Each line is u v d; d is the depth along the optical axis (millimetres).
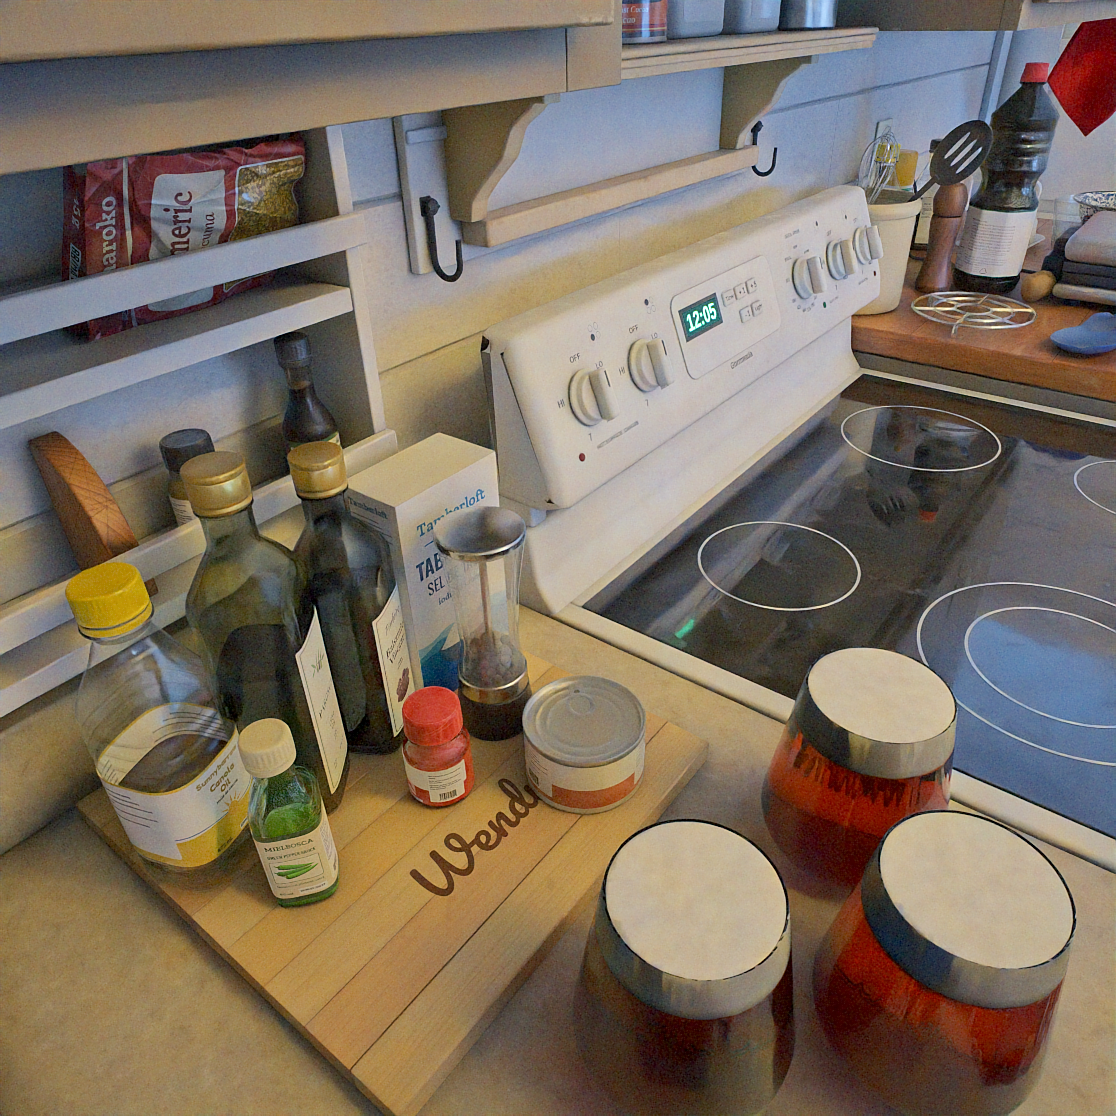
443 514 590
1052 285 1304
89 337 481
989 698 666
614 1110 430
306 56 267
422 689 559
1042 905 370
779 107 1149
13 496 521
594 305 729
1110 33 1623
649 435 787
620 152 879
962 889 378
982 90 1875
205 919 506
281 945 491
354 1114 431
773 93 964
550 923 498
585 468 718
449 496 589
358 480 581
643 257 999
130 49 210
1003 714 651
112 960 505
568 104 791
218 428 621
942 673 692
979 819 410
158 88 235
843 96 1306
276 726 461
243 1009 479
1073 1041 451
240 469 447
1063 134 1896
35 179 475
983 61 1813
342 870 533
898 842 400
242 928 501
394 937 493
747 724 657
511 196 770
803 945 502
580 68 370
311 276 587
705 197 1069
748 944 359
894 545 855
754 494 951
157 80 234
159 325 508
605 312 737
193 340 489
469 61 320
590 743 556
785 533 880
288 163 512
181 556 517
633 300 766
